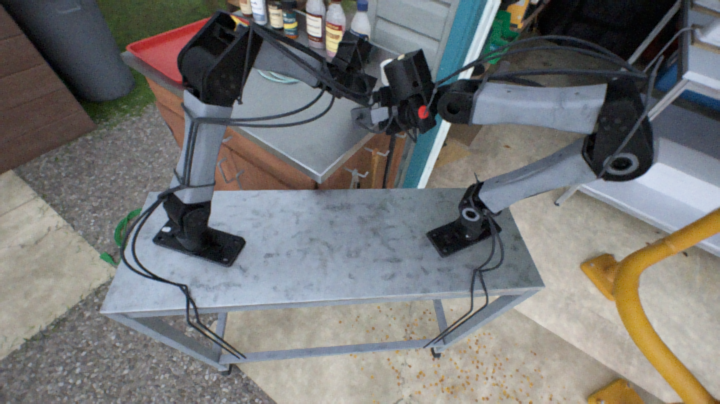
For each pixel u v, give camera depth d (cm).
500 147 225.4
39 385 116.5
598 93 40.0
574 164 45.8
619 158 41.5
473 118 49.3
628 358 141.9
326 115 86.8
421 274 66.7
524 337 143.5
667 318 155.6
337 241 69.8
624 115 37.3
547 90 44.5
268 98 89.2
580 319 151.2
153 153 192.1
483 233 73.5
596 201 200.8
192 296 59.6
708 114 279.5
